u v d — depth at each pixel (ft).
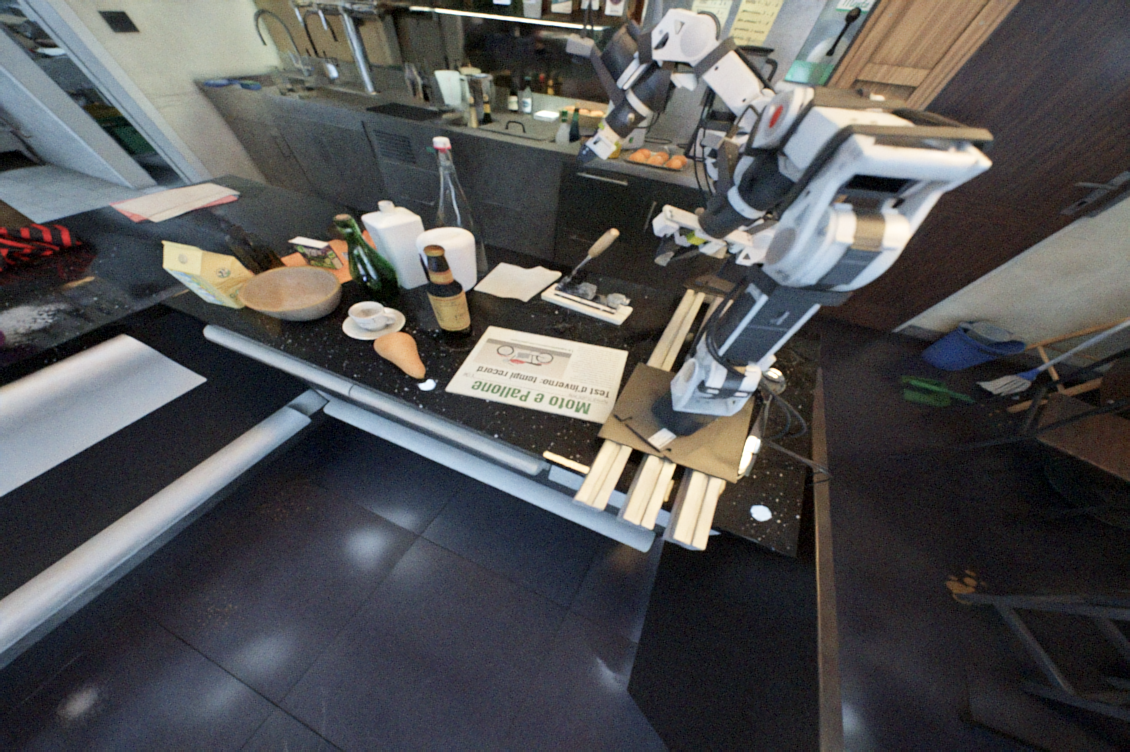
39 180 9.427
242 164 7.823
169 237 2.824
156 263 2.579
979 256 5.405
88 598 3.419
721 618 2.244
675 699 2.300
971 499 4.734
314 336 2.168
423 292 2.532
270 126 6.833
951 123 0.791
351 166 6.877
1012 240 5.088
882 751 3.068
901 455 4.939
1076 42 3.571
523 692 3.189
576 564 3.920
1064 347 6.149
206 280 2.058
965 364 6.173
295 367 2.165
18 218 4.583
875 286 6.405
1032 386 6.292
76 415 2.342
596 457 1.671
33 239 2.476
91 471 2.638
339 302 2.402
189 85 6.549
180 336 2.669
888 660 3.502
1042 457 5.266
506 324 2.349
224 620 3.409
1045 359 5.858
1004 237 5.091
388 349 1.909
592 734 3.034
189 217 3.056
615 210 5.430
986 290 5.886
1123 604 3.371
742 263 2.389
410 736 2.964
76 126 8.039
